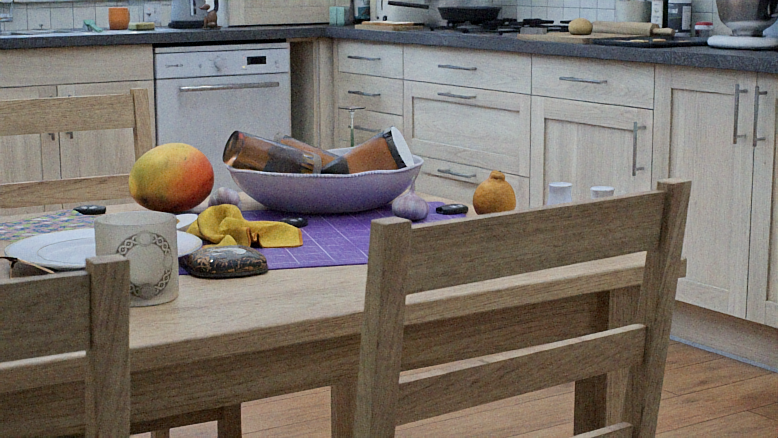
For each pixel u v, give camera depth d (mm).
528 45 4518
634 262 1847
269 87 5582
